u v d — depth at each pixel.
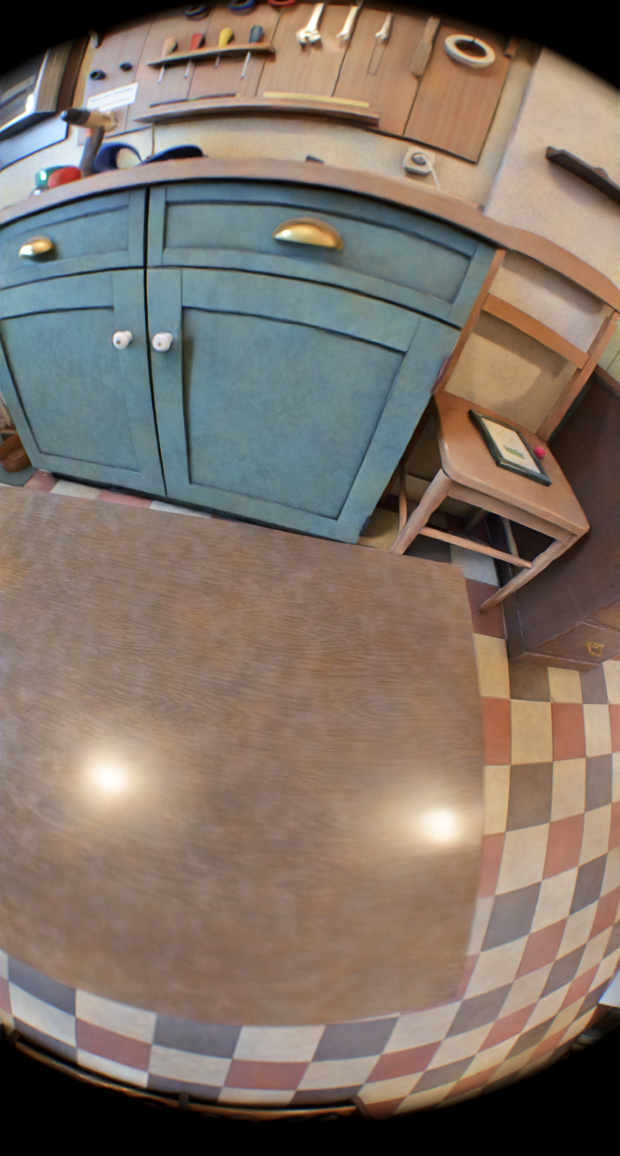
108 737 0.247
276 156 0.379
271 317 0.447
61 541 0.348
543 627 0.768
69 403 0.630
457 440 0.614
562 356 0.563
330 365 0.505
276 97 0.203
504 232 0.233
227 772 0.255
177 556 0.370
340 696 0.314
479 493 0.595
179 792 0.235
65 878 0.153
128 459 0.767
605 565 0.584
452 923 0.175
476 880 0.207
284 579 0.379
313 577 0.387
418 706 0.320
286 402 0.581
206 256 0.358
